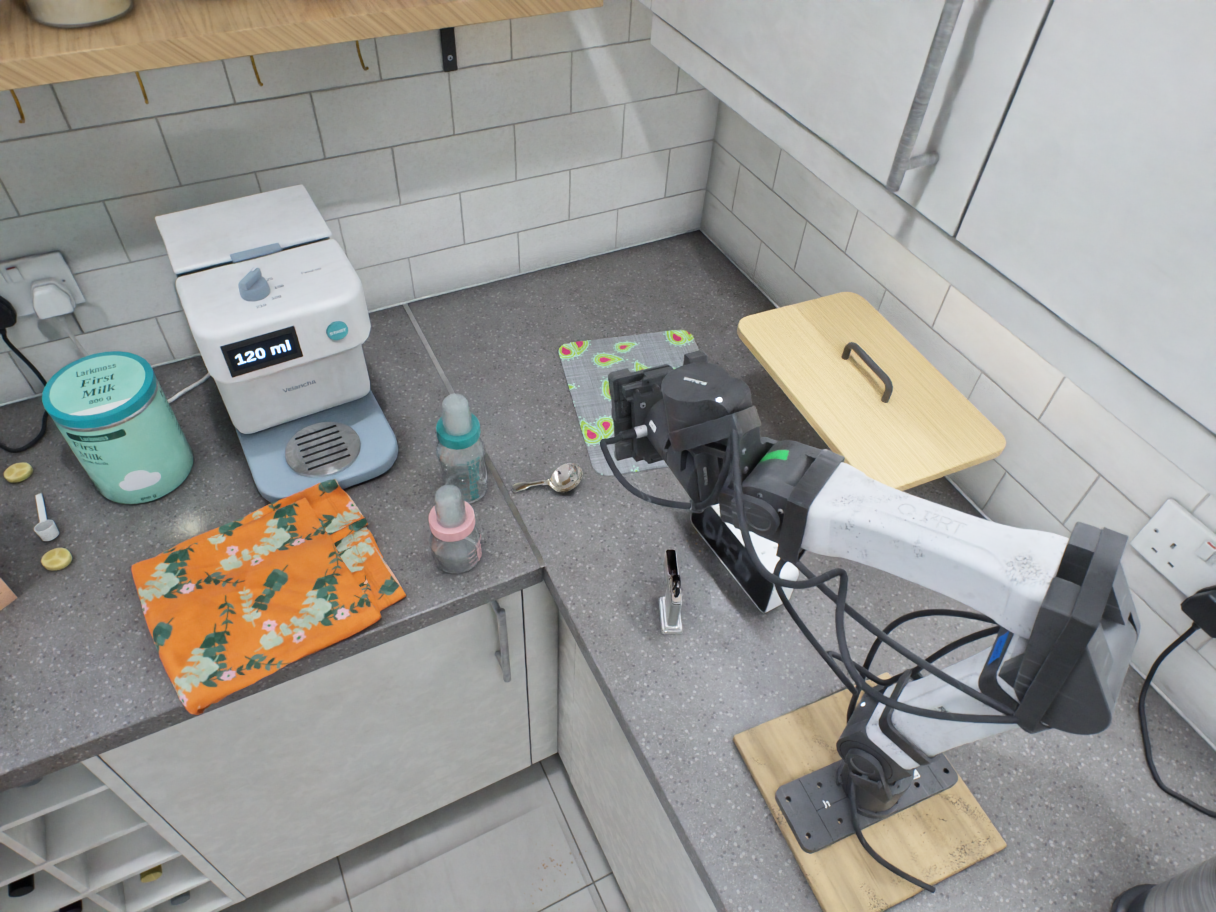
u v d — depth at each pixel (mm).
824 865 843
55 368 1239
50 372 1239
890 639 651
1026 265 629
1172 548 924
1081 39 538
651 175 1506
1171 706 993
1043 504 1081
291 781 1258
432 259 1414
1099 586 545
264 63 1084
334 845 1493
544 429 1257
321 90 1141
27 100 992
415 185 1304
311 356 997
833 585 1090
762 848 862
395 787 1442
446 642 1186
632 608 1052
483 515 1141
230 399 1115
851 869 842
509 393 1307
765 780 899
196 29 852
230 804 1221
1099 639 552
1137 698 999
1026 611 567
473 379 1325
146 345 1281
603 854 1697
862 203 775
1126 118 528
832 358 1120
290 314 947
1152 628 988
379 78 1165
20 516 1103
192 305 945
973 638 715
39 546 1072
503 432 1249
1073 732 591
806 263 1378
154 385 1057
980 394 1121
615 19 1267
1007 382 1073
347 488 1162
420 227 1360
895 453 1005
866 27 700
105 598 1025
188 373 1304
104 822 1146
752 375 1363
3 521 1096
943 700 695
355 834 1502
